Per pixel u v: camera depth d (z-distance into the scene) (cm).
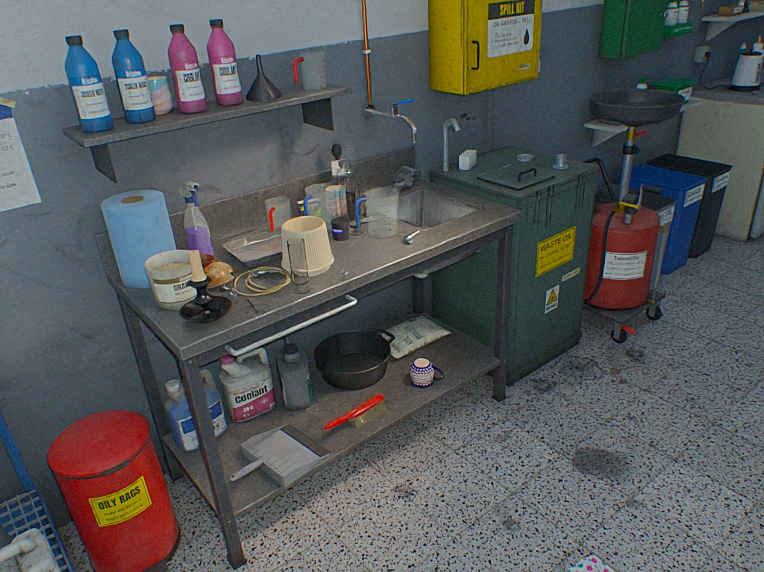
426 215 266.2
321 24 223.4
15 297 189.9
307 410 242.1
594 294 297.1
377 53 242.7
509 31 253.3
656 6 323.8
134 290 192.4
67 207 190.5
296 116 229.7
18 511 210.5
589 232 282.2
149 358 218.8
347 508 226.4
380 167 260.9
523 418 264.6
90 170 191.1
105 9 178.9
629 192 363.6
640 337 314.1
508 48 256.3
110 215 182.8
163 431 232.8
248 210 228.4
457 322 297.8
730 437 247.7
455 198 249.9
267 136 225.0
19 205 181.9
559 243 269.7
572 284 288.4
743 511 215.5
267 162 228.6
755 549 201.9
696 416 259.7
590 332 320.7
